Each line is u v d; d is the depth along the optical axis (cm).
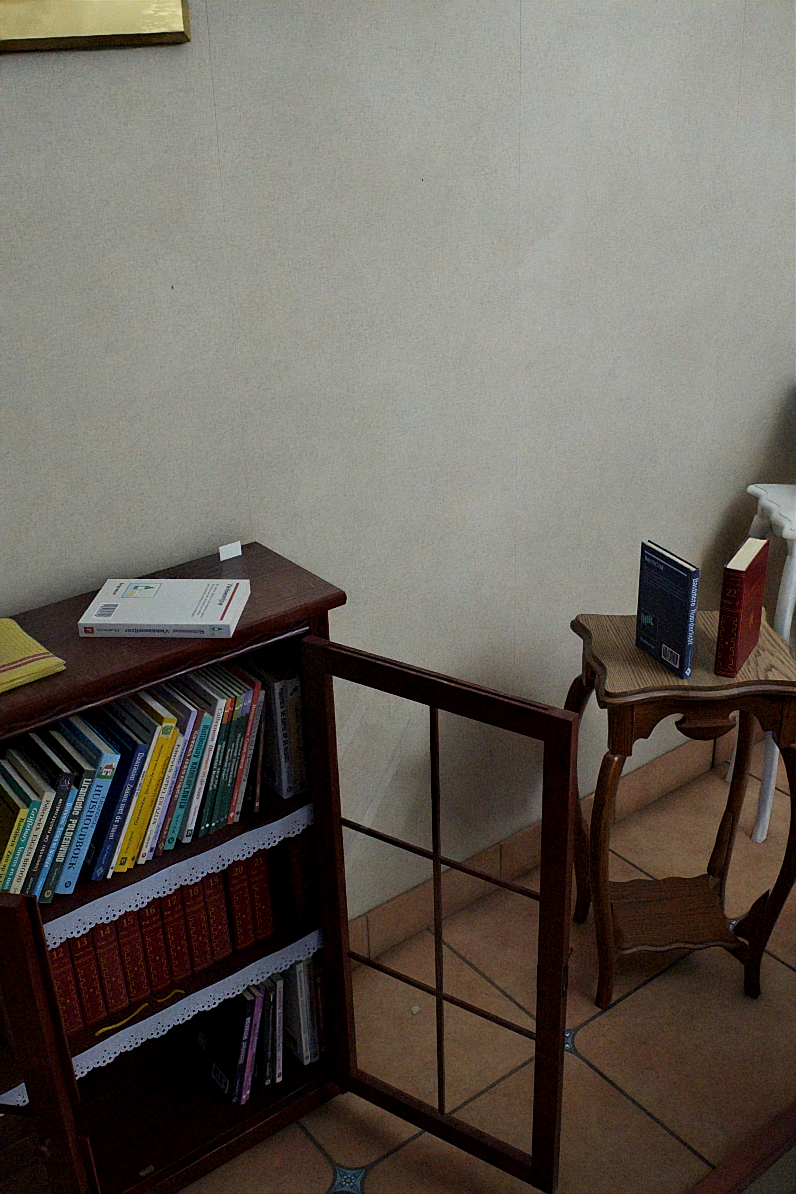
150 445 162.4
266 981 186.8
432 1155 185.3
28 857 150.1
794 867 196.8
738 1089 194.7
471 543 206.3
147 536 166.7
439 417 192.6
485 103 177.9
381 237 174.4
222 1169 183.9
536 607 222.2
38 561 157.8
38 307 146.7
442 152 176.1
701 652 193.3
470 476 201.0
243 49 151.9
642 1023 208.6
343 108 163.6
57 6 134.7
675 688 184.4
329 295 172.2
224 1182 181.8
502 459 204.3
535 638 224.9
